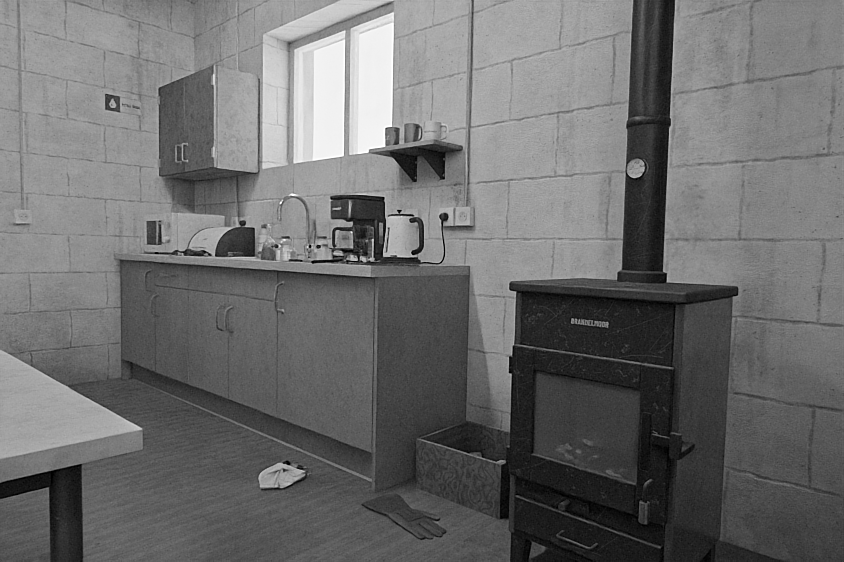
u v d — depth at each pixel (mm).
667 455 1383
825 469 1707
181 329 3320
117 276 3995
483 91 2511
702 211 1918
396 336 2265
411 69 2799
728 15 1847
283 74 3793
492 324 2516
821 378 1707
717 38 1871
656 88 1683
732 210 1856
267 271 2690
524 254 2394
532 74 2342
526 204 2380
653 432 1396
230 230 3460
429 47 2715
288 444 2726
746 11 1812
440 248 2707
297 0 3409
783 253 1763
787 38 1739
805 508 1744
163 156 3974
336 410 2370
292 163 3838
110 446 613
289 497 2169
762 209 1798
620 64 2092
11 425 639
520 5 2371
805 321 1730
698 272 1932
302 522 1974
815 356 1715
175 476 2343
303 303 2504
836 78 1661
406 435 2339
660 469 1393
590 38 2168
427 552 1796
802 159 1723
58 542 626
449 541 1866
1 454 551
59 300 3743
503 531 1938
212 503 2105
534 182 2351
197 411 3267
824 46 1678
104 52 3855
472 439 2499
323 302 2408
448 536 1899
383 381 2226
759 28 1789
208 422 3068
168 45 4161
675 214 1977
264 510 2058
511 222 2433
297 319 2538
